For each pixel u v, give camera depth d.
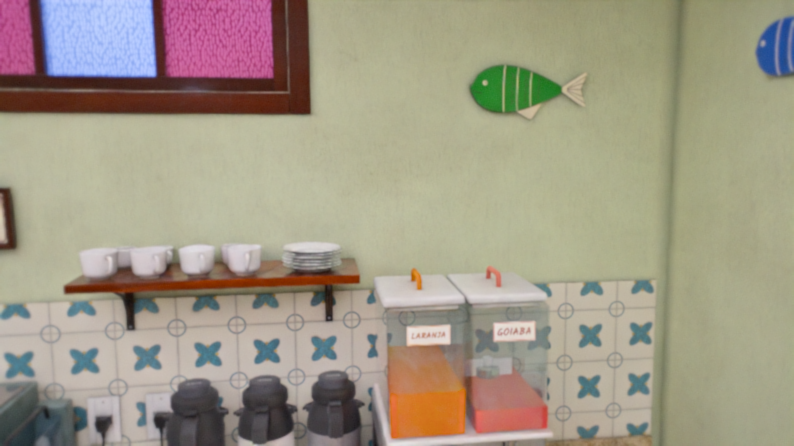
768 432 1.417
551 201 1.730
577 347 1.784
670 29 1.714
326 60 1.602
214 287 1.408
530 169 1.710
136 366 1.625
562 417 1.805
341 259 1.638
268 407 1.480
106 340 1.607
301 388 1.691
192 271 1.415
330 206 1.650
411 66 1.633
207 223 1.613
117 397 1.621
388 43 1.618
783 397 1.369
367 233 1.672
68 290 1.367
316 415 1.517
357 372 1.707
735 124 1.498
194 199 1.601
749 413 1.476
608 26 1.690
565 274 1.762
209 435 1.476
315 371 1.691
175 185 1.591
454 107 1.661
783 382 1.367
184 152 1.584
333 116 1.622
